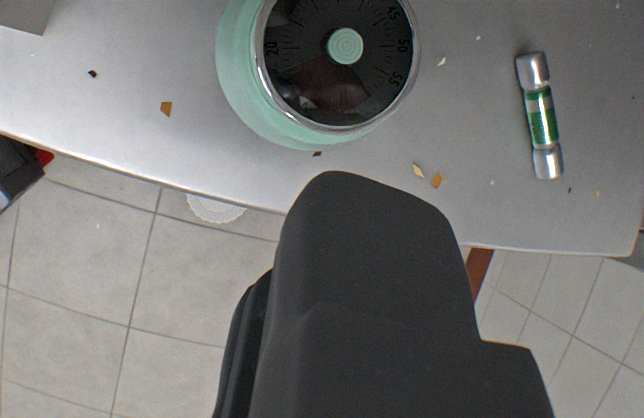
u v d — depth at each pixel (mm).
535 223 193
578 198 199
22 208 970
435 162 185
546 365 730
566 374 667
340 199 52
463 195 187
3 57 159
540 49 197
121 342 986
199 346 1019
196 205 1041
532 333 815
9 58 159
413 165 183
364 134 161
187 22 171
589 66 203
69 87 163
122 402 971
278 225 1071
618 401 515
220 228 1047
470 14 191
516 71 194
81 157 162
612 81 206
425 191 184
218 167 171
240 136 173
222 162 171
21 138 159
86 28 165
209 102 171
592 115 202
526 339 822
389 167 182
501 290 974
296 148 171
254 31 145
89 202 1000
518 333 854
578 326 704
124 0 168
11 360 926
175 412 993
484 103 191
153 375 993
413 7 187
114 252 1002
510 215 191
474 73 190
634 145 208
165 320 1010
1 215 958
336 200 52
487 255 1078
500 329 915
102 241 999
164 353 1003
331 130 146
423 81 186
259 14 145
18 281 952
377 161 181
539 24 198
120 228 1008
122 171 165
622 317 612
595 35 205
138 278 1007
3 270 948
